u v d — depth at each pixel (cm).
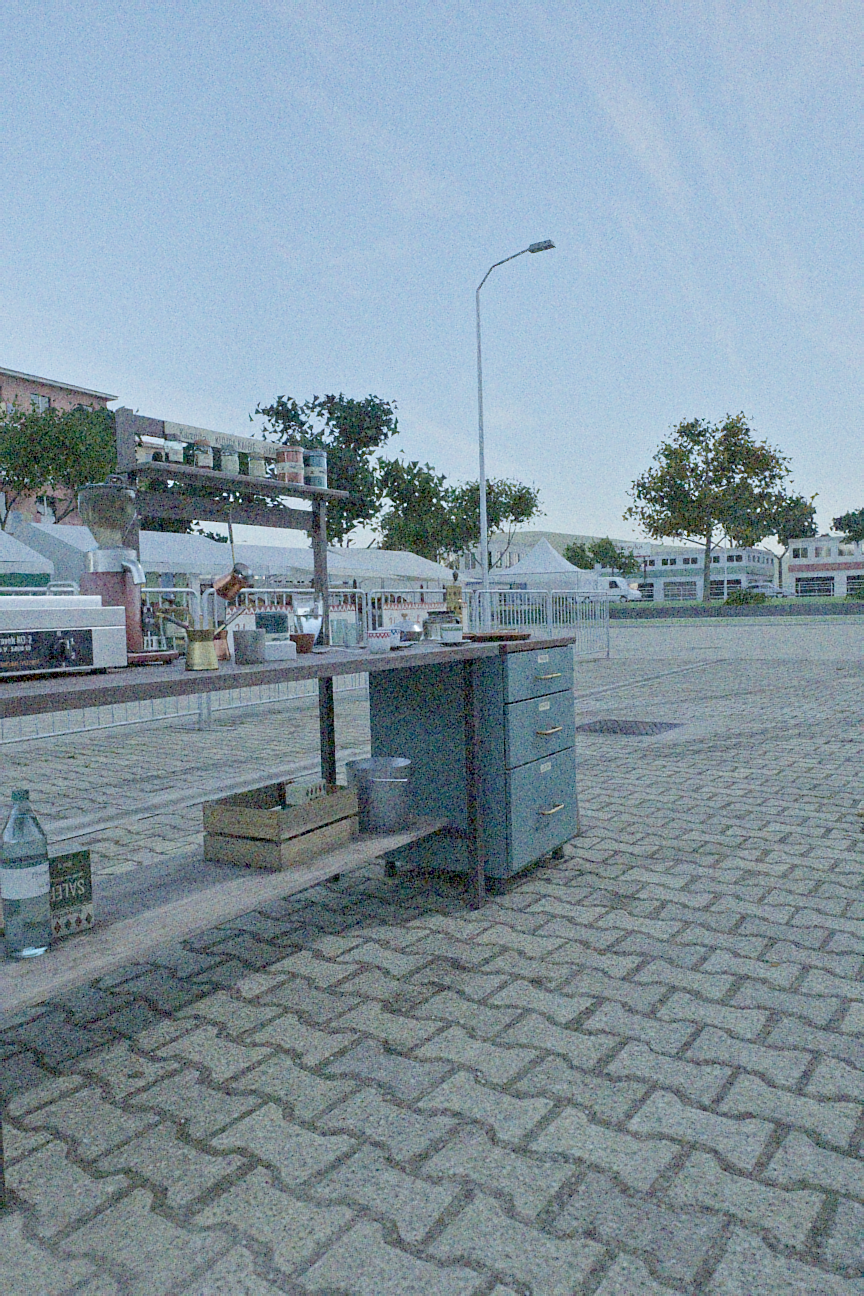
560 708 296.4
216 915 187.9
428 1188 135.5
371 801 252.0
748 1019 186.9
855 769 453.1
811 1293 112.8
